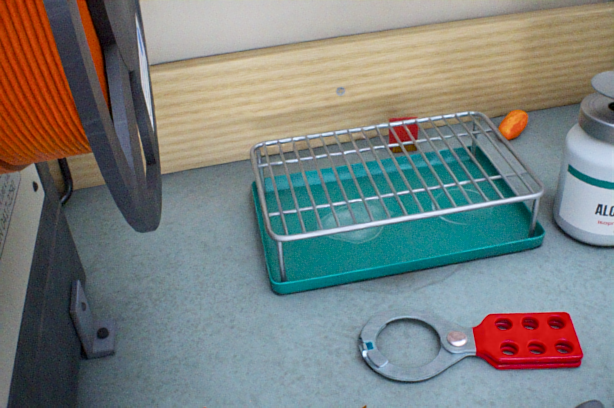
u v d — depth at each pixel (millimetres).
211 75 513
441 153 536
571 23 562
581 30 568
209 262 456
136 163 160
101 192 536
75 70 105
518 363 364
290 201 507
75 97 109
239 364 380
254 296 426
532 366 362
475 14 560
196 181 541
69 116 146
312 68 530
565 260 436
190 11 503
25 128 146
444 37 542
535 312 400
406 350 382
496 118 597
